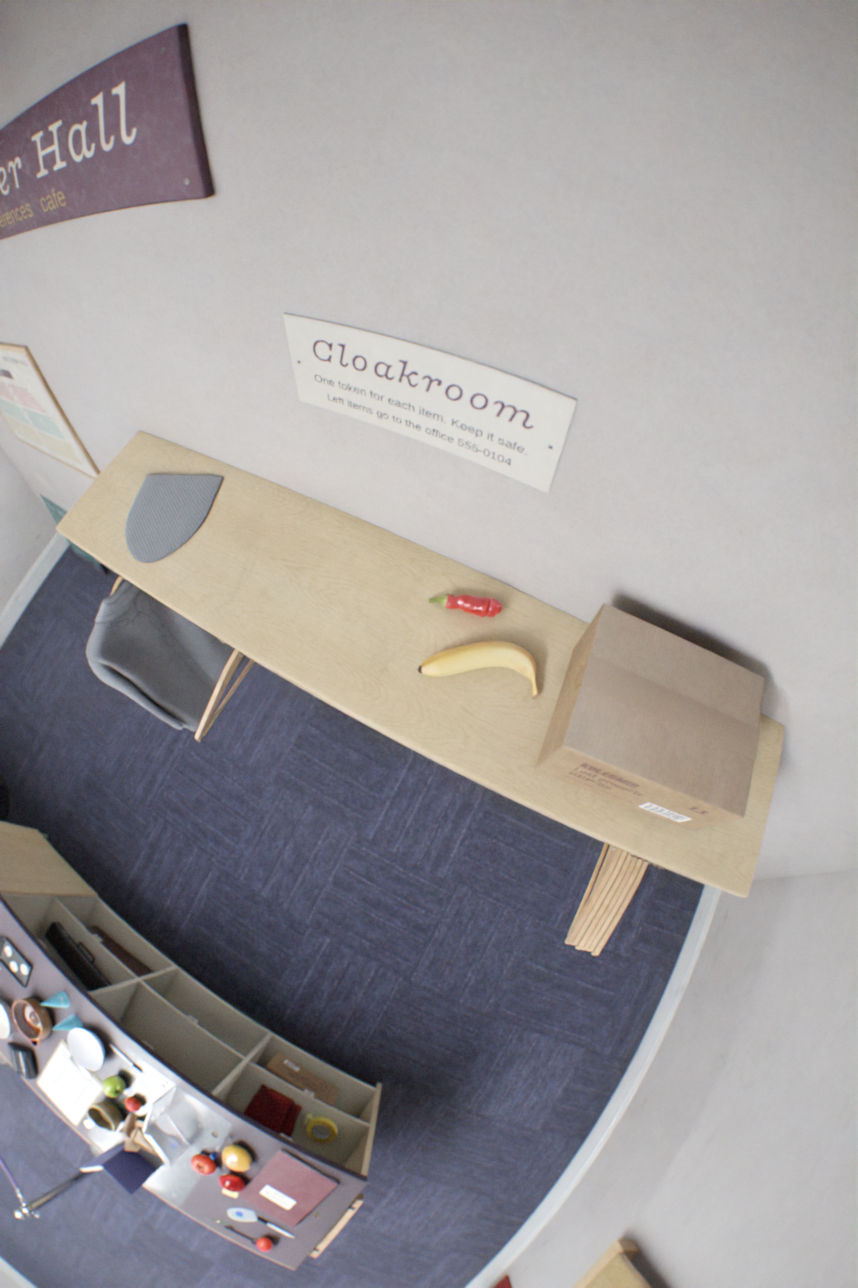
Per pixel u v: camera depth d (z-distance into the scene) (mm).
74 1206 900
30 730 2322
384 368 599
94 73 246
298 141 353
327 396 692
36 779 2200
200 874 2079
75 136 344
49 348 921
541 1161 1443
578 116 249
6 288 752
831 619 532
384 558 907
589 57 195
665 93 196
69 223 530
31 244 594
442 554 913
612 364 450
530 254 390
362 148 346
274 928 1993
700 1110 1063
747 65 135
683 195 268
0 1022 925
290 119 329
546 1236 1053
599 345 440
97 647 1141
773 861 1413
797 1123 630
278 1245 685
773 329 319
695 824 662
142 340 759
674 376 422
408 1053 1748
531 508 699
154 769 2289
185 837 2152
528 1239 1102
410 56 242
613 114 235
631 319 397
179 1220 1078
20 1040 922
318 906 2052
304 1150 927
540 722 781
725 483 488
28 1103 1261
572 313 425
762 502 475
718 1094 1049
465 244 409
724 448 454
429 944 1991
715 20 112
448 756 756
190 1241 995
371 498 873
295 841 2181
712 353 377
